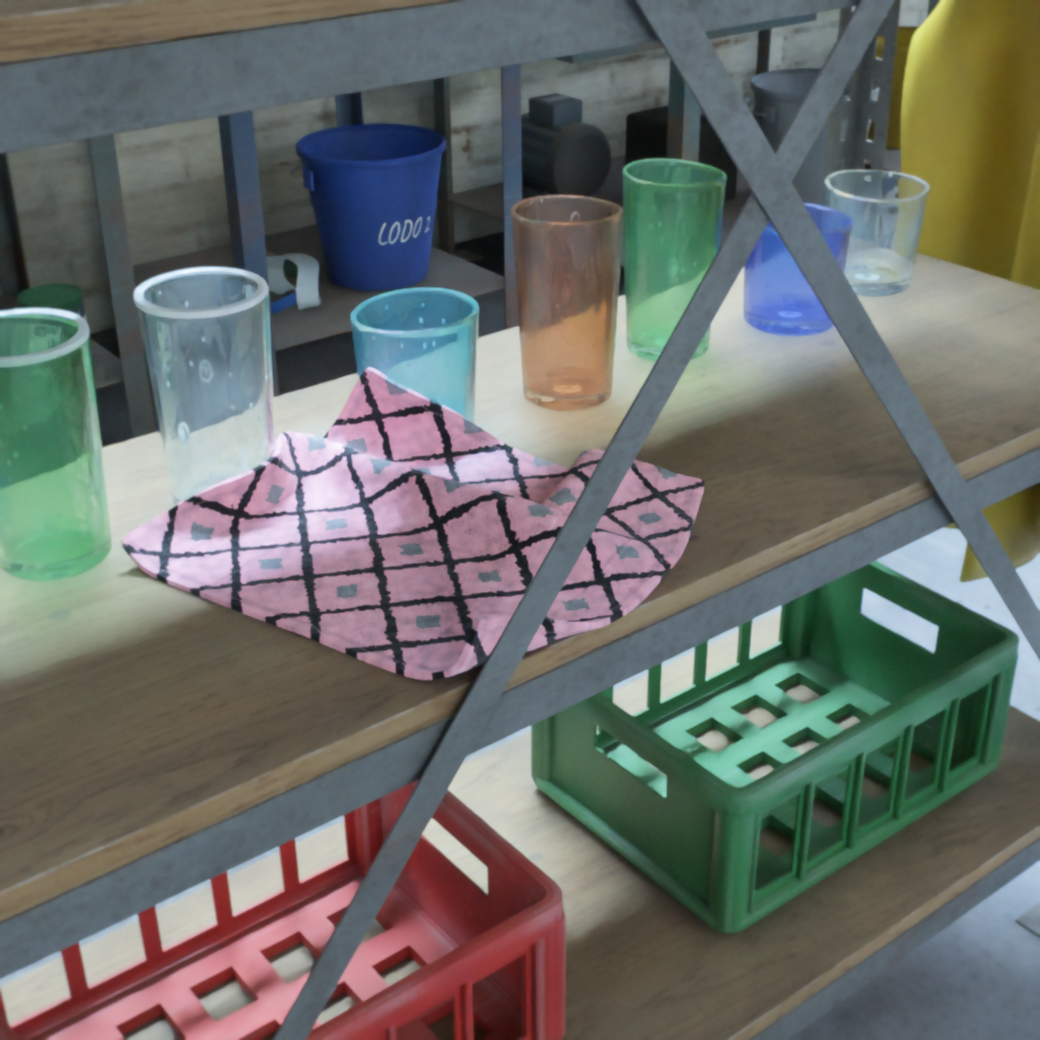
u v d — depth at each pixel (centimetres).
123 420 255.7
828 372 114.3
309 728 74.9
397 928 119.1
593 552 87.5
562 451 102.6
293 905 121.3
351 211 261.7
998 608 200.1
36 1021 109.4
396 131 278.4
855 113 140.3
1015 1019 137.5
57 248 280.4
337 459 96.8
